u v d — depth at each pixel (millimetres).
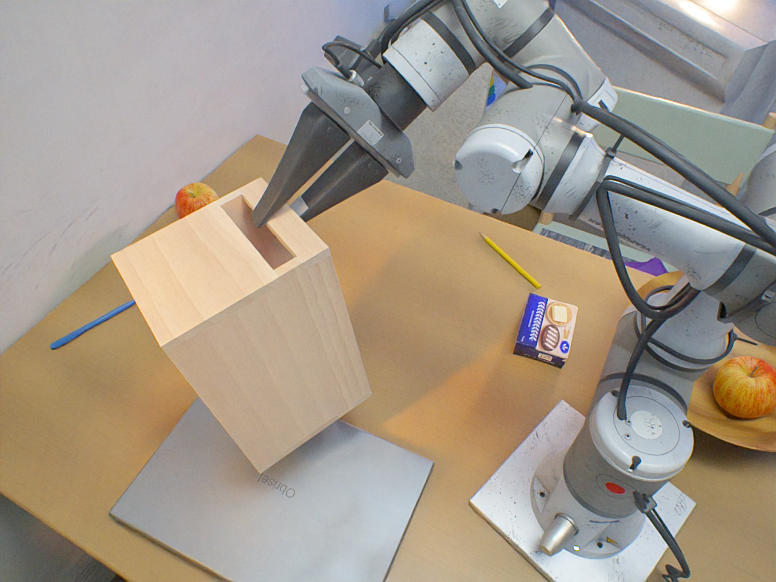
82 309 869
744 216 319
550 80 413
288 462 696
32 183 773
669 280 825
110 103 837
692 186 1479
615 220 391
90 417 755
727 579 641
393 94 458
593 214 397
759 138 1082
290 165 471
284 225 496
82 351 821
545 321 829
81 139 816
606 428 521
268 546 633
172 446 706
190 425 725
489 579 637
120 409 763
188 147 1019
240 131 1135
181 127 985
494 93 1826
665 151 312
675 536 659
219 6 958
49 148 776
